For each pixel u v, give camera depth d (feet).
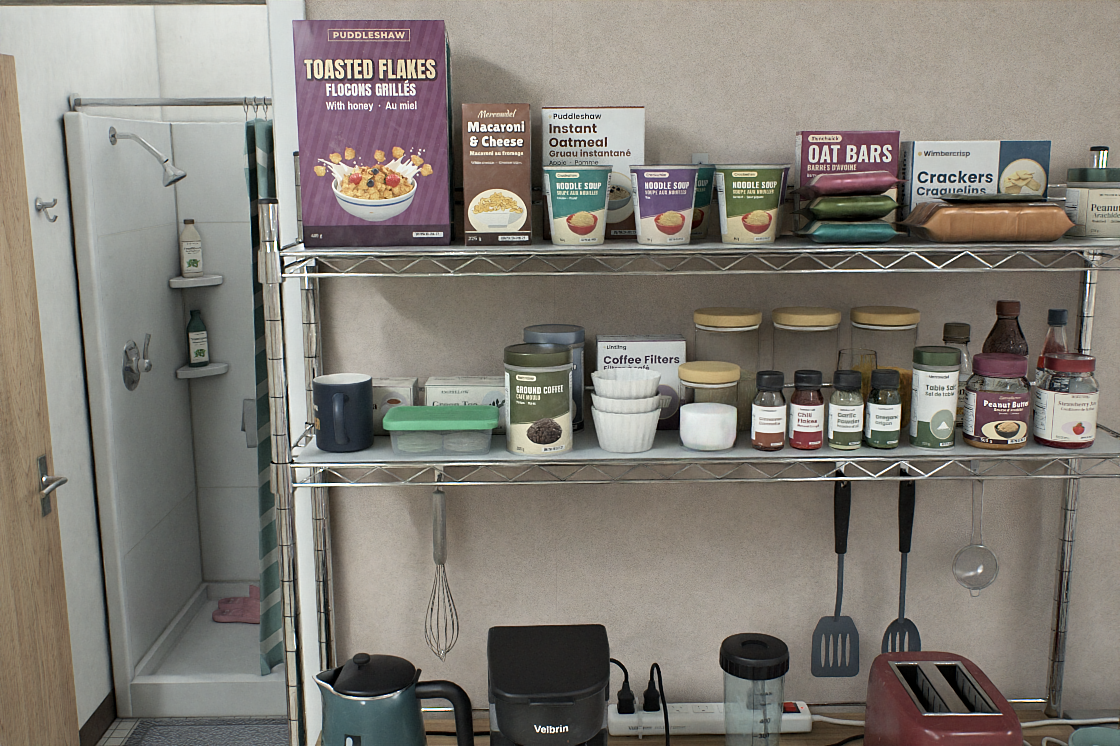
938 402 4.997
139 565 12.590
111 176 11.878
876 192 4.906
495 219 4.925
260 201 4.692
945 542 5.972
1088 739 5.001
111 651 11.982
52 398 10.693
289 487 4.923
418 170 4.887
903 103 5.530
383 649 6.023
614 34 5.440
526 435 4.977
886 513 5.934
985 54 5.493
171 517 13.693
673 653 6.062
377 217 4.913
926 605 6.038
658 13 5.425
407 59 4.795
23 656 8.843
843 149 5.253
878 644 6.076
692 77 5.486
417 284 5.652
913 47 5.480
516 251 4.761
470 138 4.859
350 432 5.054
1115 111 5.558
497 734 5.117
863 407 5.062
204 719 12.047
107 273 11.741
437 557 5.688
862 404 5.035
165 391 13.520
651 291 5.683
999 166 5.266
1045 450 5.047
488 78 5.467
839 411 5.024
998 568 5.753
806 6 5.433
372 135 4.845
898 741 4.842
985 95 5.531
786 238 5.282
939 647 6.086
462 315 5.687
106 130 11.752
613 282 5.670
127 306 12.301
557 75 5.471
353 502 5.863
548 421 4.962
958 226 4.876
